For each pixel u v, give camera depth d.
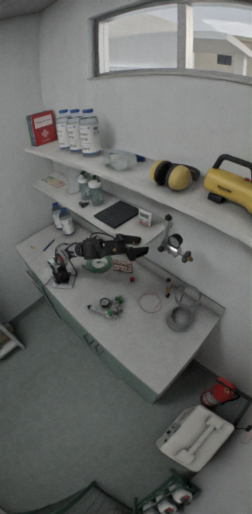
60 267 1.179
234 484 0.509
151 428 1.336
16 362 1.674
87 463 1.082
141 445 1.229
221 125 0.584
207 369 1.610
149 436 1.286
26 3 0.298
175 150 0.766
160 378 0.887
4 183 1.270
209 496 0.535
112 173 0.758
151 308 1.158
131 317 1.119
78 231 1.630
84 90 0.857
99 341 1.019
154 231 0.957
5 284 1.674
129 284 1.274
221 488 0.549
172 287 1.257
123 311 1.145
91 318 1.111
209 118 0.596
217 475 0.727
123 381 1.630
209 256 0.957
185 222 0.948
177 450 0.840
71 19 0.542
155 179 0.646
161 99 0.660
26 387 1.514
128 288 1.254
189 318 1.110
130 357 0.962
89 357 1.778
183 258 0.799
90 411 1.427
